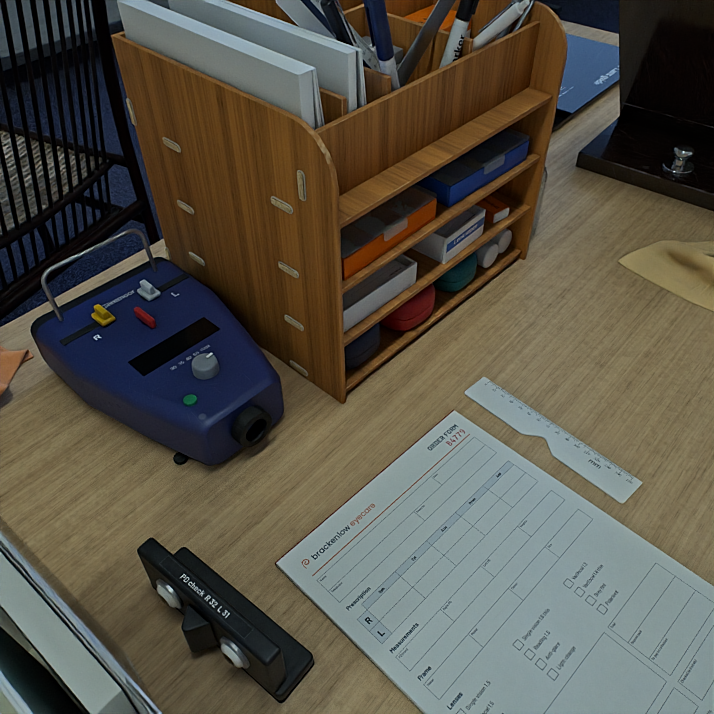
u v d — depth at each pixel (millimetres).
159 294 642
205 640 452
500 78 619
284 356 661
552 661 460
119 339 604
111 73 1372
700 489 562
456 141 590
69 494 564
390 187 538
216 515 548
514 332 698
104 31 1315
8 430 612
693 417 616
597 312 718
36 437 606
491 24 565
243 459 587
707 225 828
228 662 435
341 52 478
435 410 624
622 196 876
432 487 559
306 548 521
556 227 829
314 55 498
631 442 597
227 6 542
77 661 263
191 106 542
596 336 692
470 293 730
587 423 612
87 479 574
